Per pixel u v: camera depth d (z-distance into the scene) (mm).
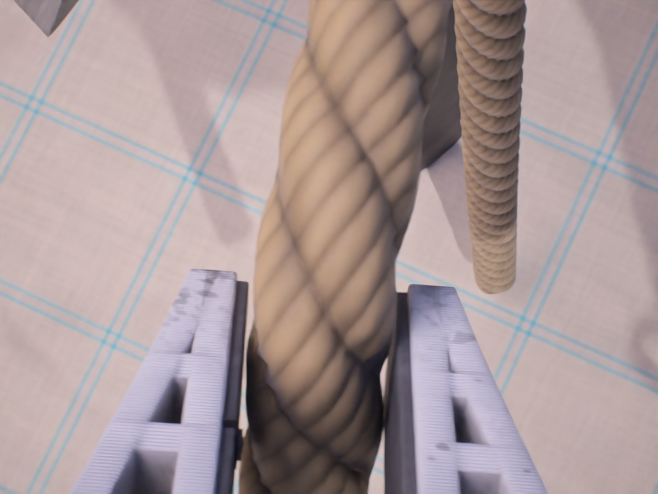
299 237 143
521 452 136
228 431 137
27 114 555
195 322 148
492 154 367
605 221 534
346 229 142
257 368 150
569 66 545
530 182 538
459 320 151
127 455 132
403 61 145
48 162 551
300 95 146
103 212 547
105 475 130
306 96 146
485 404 141
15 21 562
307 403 147
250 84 552
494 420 139
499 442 137
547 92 544
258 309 146
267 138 548
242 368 149
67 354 539
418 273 535
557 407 524
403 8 147
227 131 549
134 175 548
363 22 145
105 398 535
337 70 145
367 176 144
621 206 535
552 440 522
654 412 522
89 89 555
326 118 144
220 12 557
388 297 146
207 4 558
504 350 529
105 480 129
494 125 347
